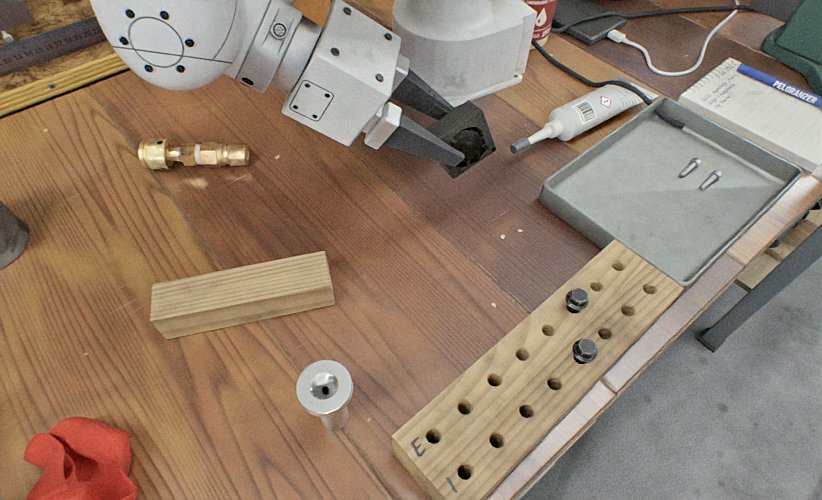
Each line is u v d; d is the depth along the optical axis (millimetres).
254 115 563
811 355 1343
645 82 597
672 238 459
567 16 662
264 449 355
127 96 583
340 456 353
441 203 488
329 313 418
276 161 521
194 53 279
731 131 510
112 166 517
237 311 395
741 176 504
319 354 397
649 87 593
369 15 683
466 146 416
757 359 1335
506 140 539
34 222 475
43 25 533
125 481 328
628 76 604
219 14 271
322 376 325
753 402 1269
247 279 399
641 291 383
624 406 1262
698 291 430
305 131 548
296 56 336
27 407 373
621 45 641
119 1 257
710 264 417
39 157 525
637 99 546
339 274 440
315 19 328
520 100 578
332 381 324
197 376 387
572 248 456
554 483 1159
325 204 487
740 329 1386
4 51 525
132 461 349
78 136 544
